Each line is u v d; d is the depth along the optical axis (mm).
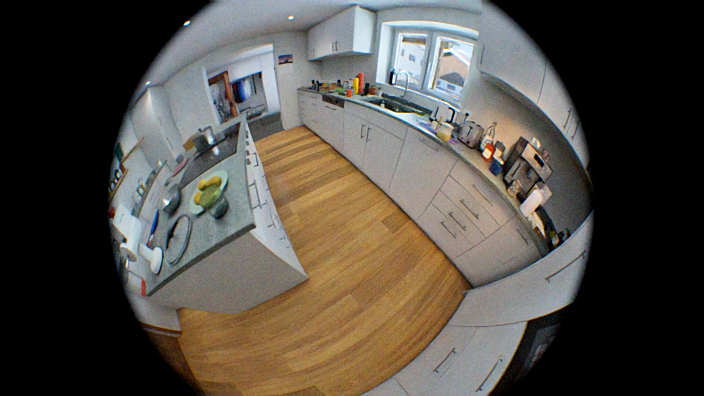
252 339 606
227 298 481
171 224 263
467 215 802
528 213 360
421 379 298
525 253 382
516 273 405
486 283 729
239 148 593
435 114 937
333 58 1706
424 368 386
